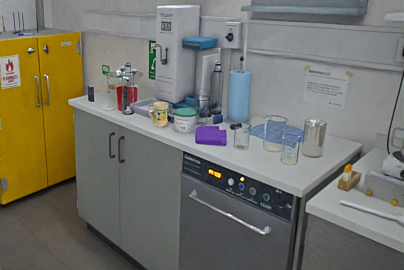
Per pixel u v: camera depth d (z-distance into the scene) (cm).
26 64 316.5
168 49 238.5
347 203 135.1
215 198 183.1
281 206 154.9
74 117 272.9
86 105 255.3
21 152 329.3
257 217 167.0
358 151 183.9
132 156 228.8
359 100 186.5
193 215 196.6
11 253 278.6
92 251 278.4
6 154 320.4
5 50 302.4
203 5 245.9
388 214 127.8
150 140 213.5
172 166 203.6
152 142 212.5
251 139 194.4
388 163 153.3
